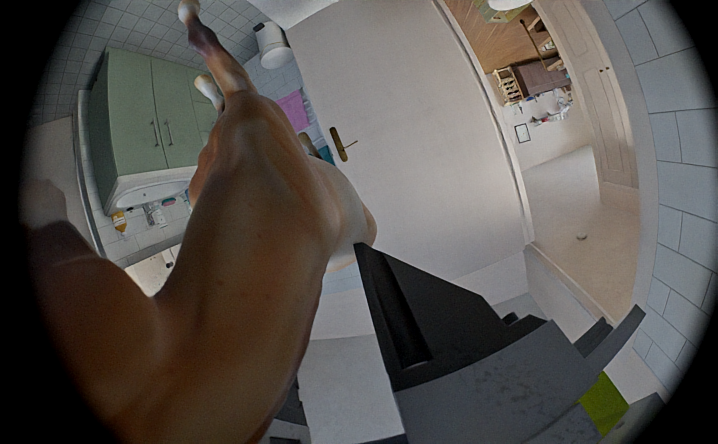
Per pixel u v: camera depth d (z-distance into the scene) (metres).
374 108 1.152
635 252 0.949
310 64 1.130
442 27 1.026
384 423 0.825
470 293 0.056
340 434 0.802
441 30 1.031
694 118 0.103
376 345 1.512
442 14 1.050
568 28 1.241
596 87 1.299
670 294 0.191
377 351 1.441
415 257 1.281
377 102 1.145
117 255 0.661
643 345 0.250
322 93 1.158
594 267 1.140
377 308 0.057
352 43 1.090
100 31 0.345
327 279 1.614
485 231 1.218
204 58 0.051
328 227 0.064
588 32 1.044
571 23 1.167
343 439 0.765
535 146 4.424
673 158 0.173
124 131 0.564
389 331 0.053
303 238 0.052
